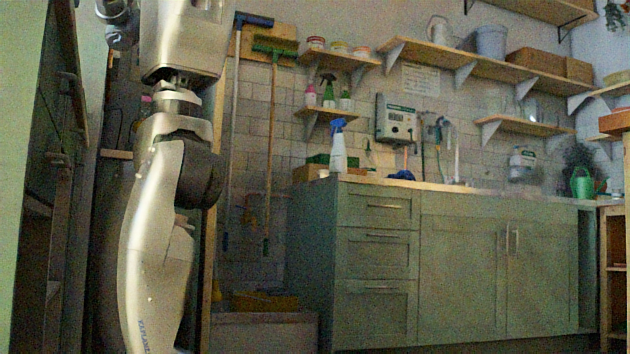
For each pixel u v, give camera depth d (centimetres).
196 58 81.7
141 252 66.1
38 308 97.0
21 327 95.4
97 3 102.3
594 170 351.2
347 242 227.3
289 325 222.1
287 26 295.3
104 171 191.7
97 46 192.3
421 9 339.2
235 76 273.2
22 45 62.2
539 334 267.1
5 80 61.0
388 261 235.4
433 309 242.5
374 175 294.2
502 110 358.2
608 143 353.1
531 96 371.7
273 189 283.5
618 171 348.3
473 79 350.5
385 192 237.7
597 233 360.6
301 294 241.8
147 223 66.6
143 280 66.1
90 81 190.0
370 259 231.8
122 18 107.2
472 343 255.4
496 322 256.0
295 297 240.7
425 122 329.0
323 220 238.9
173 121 79.4
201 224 218.7
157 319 66.8
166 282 67.6
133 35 110.9
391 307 233.5
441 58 323.8
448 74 342.0
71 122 122.1
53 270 138.3
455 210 252.6
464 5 354.7
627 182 105.7
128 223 67.6
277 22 293.0
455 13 350.9
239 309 232.9
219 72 84.5
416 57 324.7
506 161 353.5
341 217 227.4
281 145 288.1
